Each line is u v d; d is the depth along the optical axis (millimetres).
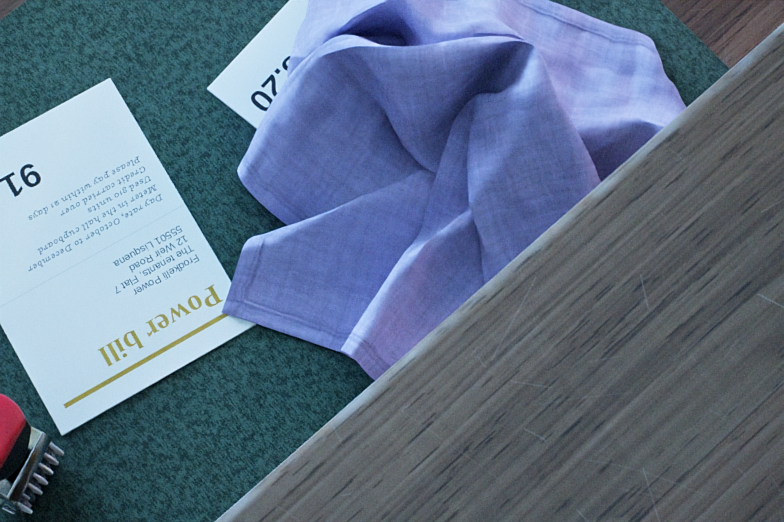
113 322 855
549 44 897
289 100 858
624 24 903
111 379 846
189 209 873
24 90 892
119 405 843
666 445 447
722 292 459
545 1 906
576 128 850
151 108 889
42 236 868
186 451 837
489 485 444
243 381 847
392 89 846
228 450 837
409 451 446
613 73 892
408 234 862
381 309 833
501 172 839
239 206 874
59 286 860
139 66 896
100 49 899
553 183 841
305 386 846
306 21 891
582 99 886
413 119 852
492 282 460
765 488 443
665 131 473
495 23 855
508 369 452
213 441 838
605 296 458
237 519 441
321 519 441
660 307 457
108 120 886
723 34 902
